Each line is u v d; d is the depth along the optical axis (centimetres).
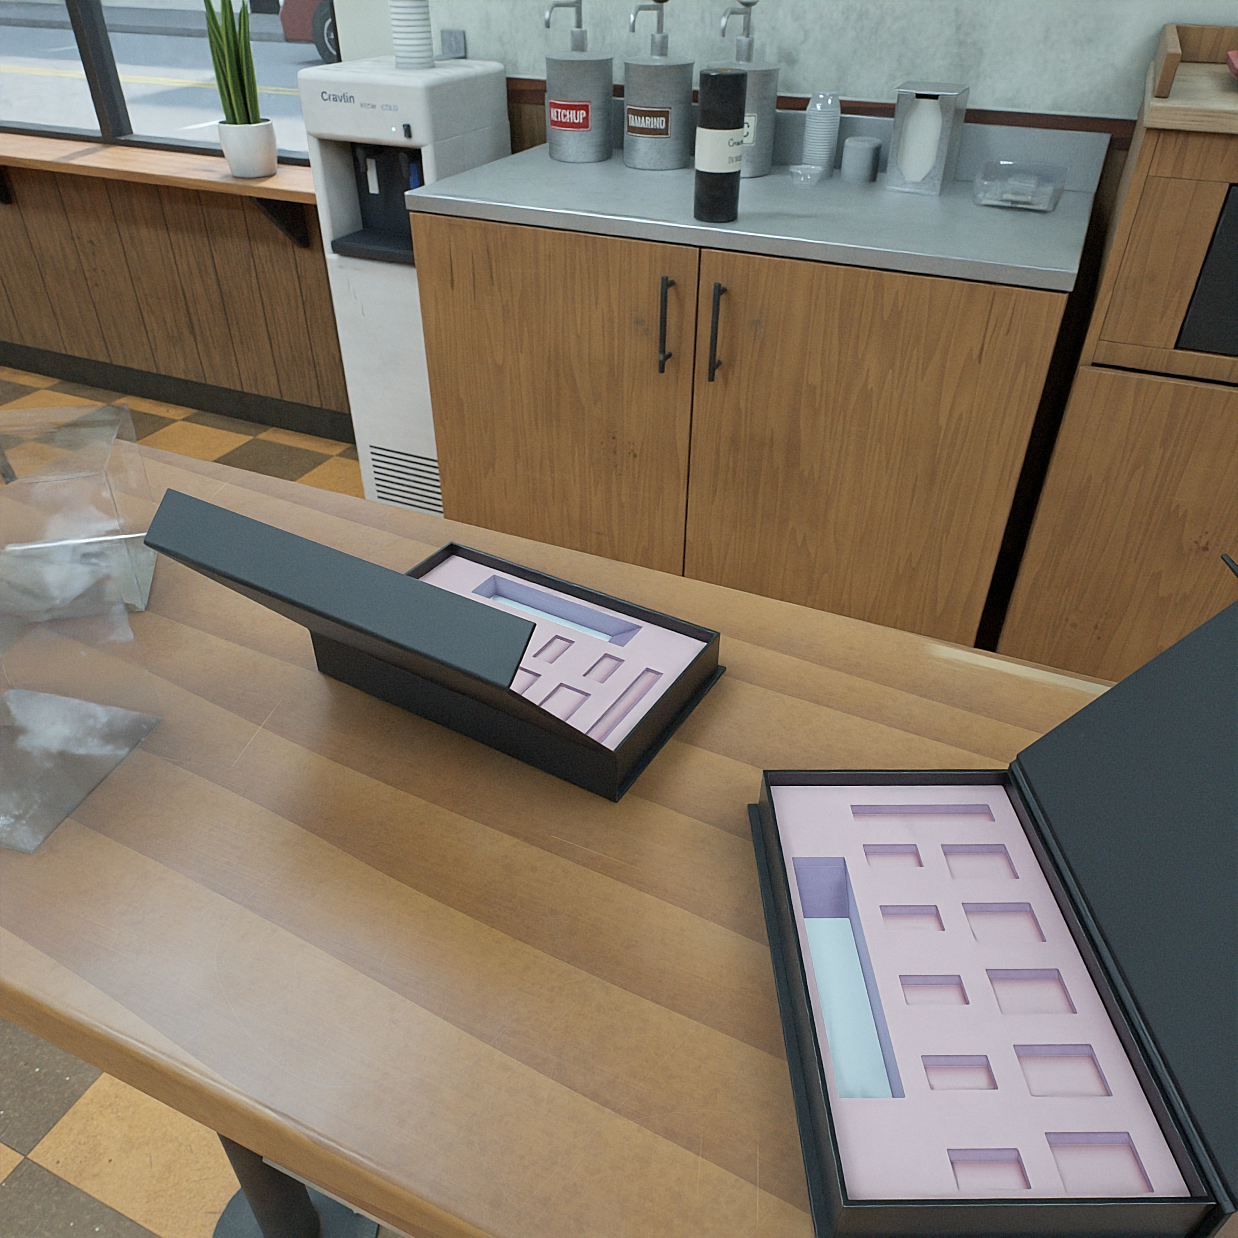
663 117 192.4
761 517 186.0
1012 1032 37.5
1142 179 134.7
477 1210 34.1
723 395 175.8
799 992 38.6
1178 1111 34.0
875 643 61.3
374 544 70.6
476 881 45.8
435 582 62.7
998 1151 33.9
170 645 60.6
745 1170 35.3
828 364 164.8
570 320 180.5
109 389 332.2
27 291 323.4
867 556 181.1
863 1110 35.0
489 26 215.9
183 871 46.2
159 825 48.5
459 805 49.8
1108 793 42.6
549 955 42.6
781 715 55.6
